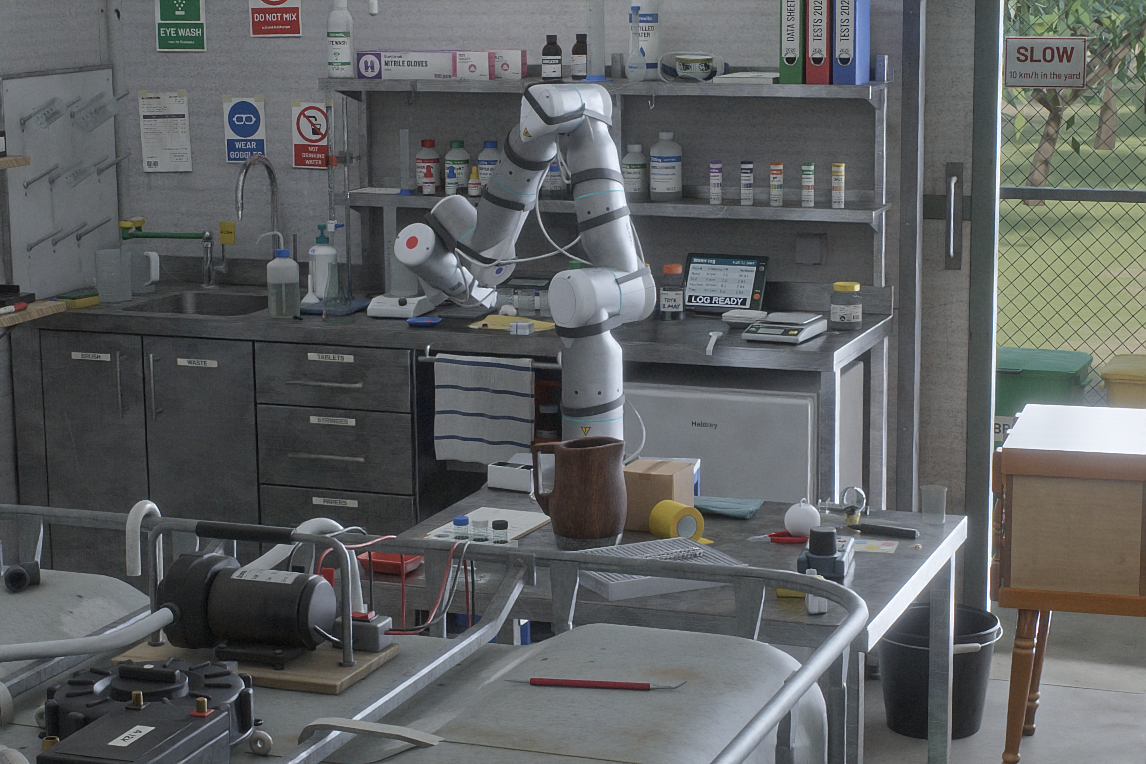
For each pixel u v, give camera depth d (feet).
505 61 19.315
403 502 18.749
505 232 16.499
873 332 18.392
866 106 18.755
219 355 19.100
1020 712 16.461
